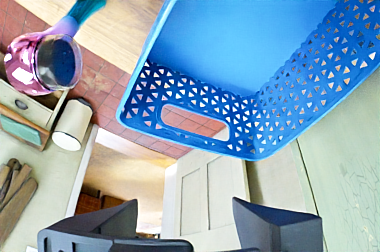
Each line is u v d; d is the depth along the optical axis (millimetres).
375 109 332
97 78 1566
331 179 323
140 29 298
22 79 140
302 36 307
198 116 1830
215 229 1320
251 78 346
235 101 350
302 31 302
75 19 212
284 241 71
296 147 421
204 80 345
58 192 1267
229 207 1378
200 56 319
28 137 1214
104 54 319
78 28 216
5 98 1150
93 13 249
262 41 309
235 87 356
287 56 326
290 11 285
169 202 1975
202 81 346
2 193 904
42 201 1139
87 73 1539
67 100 1707
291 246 70
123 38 305
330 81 245
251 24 294
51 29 181
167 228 1753
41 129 1204
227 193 1474
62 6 273
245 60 326
